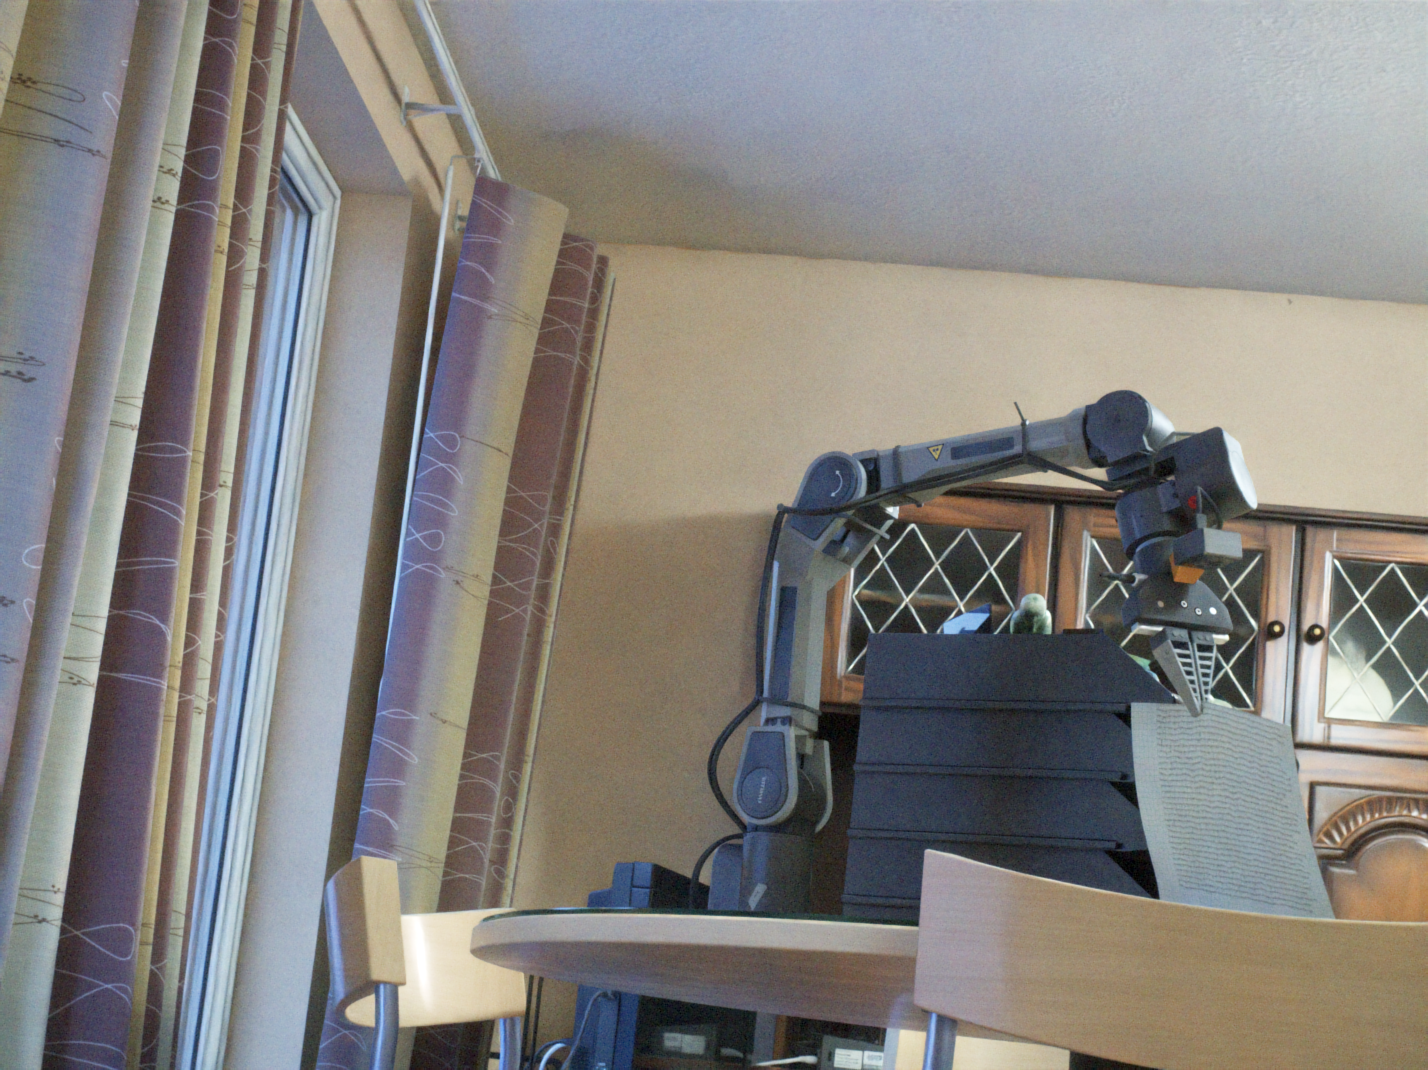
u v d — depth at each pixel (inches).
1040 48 175.36
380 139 178.02
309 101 172.58
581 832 212.01
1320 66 173.66
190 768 110.33
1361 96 177.67
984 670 109.10
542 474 193.36
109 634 105.30
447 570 182.03
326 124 176.32
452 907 186.29
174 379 107.31
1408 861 193.46
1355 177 191.70
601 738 213.50
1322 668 197.16
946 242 213.94
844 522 101.66
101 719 104.60
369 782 178.10
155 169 103.48
